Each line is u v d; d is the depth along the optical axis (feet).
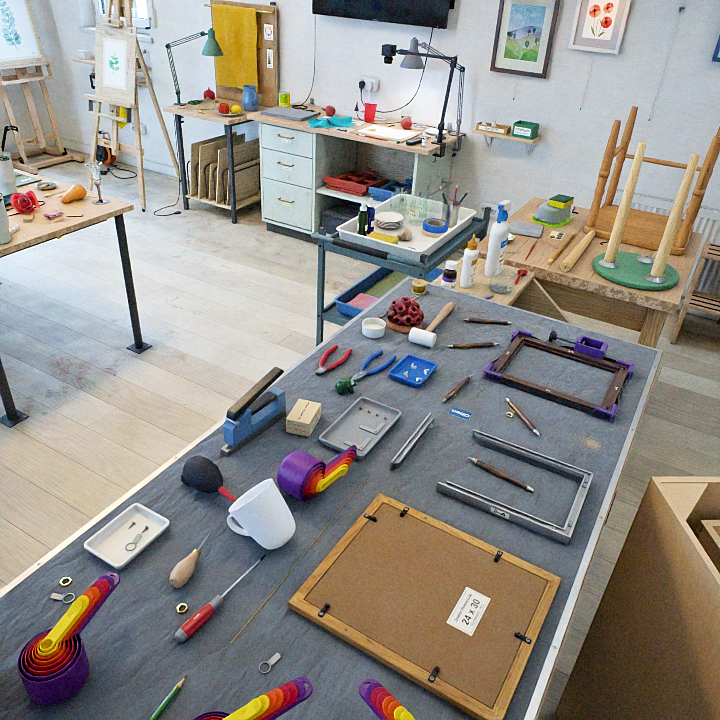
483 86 12.708
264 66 14.812
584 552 3.514
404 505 3.674
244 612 3.082
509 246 8.100
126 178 17.749
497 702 2.726
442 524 3.567
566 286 7.663
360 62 13.795
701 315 12.502
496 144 13.094
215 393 9.510
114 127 15.292
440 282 7.091
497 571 3.315
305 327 11.311
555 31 11.621
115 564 3.213
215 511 3.620
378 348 5.209
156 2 15.801
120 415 8.949
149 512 3.523
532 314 5.861
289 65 14.705
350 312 8.302
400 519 3.585
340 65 14.063
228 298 12.078
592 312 7.643
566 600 3.240
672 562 3.923
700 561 3.642
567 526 3.588
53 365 9.894
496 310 5.889
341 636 2.976
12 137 18.883
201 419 8.974
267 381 4.089
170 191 17.040
